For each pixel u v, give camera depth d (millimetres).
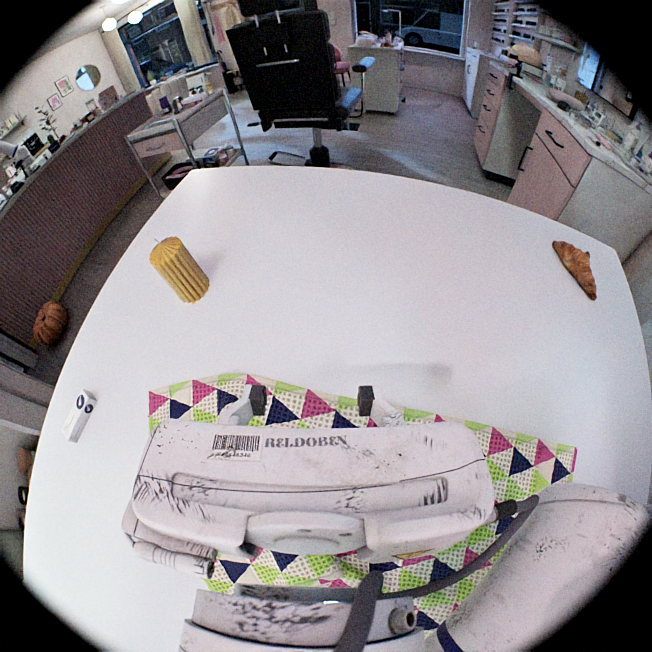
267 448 137
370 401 181
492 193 1562
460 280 425
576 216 617
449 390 348
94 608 189
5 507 376
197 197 621
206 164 1143
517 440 295
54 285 1498
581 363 325
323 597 63
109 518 291
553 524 82
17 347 1156
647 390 260
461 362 363
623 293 365
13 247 1047
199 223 566
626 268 600
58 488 310
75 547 253
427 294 420
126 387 400
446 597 202
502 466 283
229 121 2610
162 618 205
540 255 434
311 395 365
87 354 442
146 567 253
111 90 1430
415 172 1705
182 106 925
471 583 202
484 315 391
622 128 432
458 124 2143
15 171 1962
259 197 580
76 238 1607
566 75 688
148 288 496
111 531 279
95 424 371
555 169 628
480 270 431
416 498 110
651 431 220
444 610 188
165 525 92
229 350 412
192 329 437
